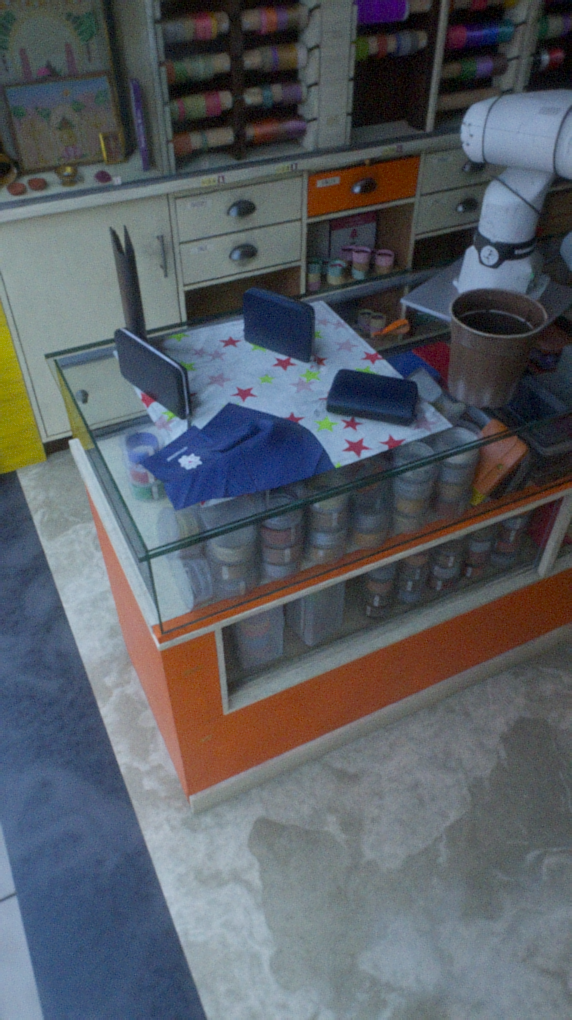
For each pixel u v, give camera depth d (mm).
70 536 2399
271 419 1219
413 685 1873
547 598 1903
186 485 1146
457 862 1689
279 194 2410
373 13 2210
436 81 2402
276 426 1212
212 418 1278
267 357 1419
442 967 1539
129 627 1757
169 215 2299
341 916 1605
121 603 1752
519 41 2455
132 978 1518
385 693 1829
